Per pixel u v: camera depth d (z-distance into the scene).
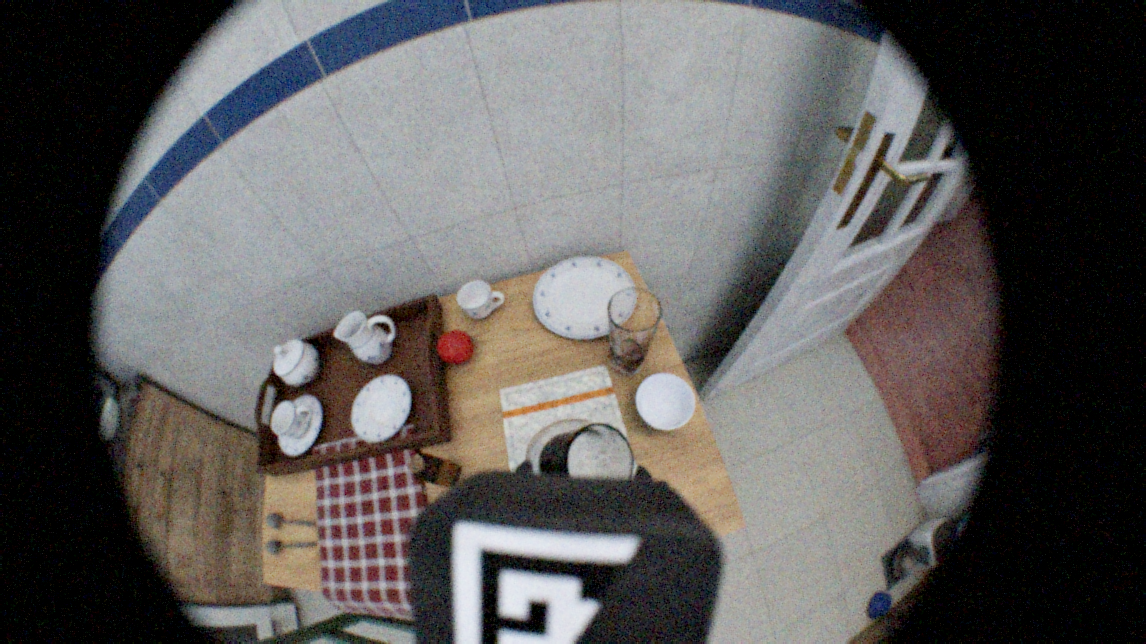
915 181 0.278
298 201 0.415
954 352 0.987
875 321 1.201
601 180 0.518
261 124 0.296
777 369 1.192
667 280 0.797
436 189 0.471
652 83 0.382
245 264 0.470
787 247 0.766
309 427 0.520
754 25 0.297
